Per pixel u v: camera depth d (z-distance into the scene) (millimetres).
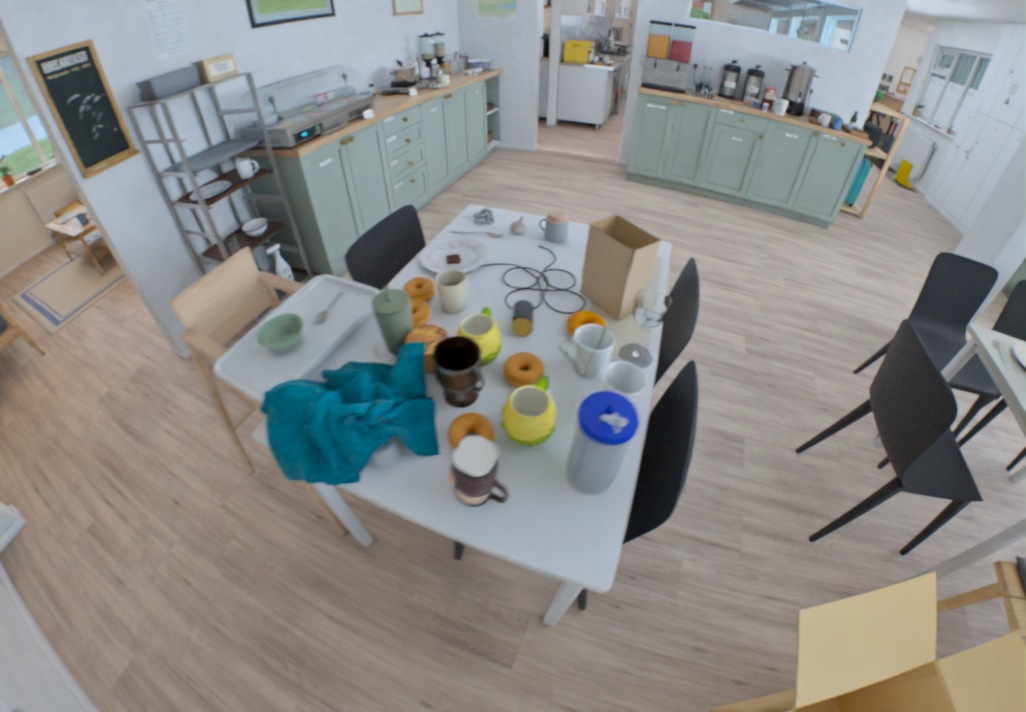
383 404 769
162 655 967
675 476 723
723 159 3175
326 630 1106
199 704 882
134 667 919
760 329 2156
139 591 1107
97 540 1217
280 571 1236
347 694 970
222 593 1153
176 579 1163
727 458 1567
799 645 637
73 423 1630
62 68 1013
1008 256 1321
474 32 3601
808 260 2747
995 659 516
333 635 1097
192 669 955
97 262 2631
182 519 1336
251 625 1089
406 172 2783
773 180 3097
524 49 3568
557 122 5245
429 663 1054
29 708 587
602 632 1119
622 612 1162
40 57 921
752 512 1384
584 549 642
